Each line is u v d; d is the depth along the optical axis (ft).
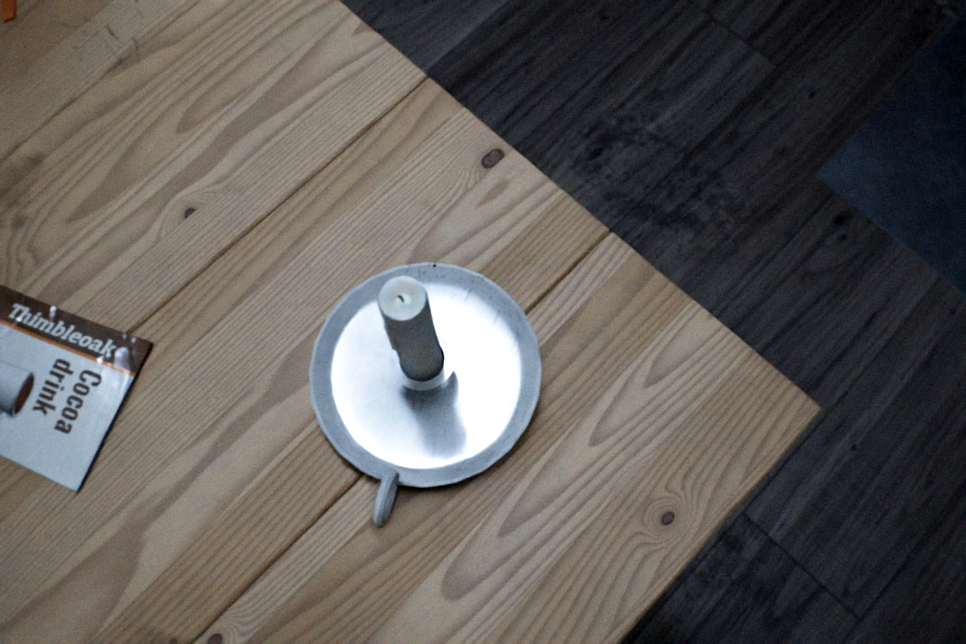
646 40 4.643
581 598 1.404
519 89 4.557
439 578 1.418
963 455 3.871
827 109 4.482
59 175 1.683
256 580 1.428
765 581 3.714
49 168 1.689
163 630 1.399
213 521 1.456
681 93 4.529
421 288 1.145
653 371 1.527
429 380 1.415
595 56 4.616
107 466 1.490
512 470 1.474
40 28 1.807
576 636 1.385
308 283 1.596
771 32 4.648
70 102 1.744
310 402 1.521
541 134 4.465
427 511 1.454
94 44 1.786
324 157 1.683
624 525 1.441
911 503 3.807
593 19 4.695
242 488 1.474
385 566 1.426
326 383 1.507
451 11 4.730
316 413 1.467
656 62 4.596
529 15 4.712
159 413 1.520
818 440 3.911
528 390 1.488
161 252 1.623
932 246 4.207
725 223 4.277
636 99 4.523
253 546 1.441
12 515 1.464
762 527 3.790
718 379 1.520
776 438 1.484
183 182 1.671
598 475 1.469
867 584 3.698
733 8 4.704
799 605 3.678
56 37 1.797
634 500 1.454
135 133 1.710
